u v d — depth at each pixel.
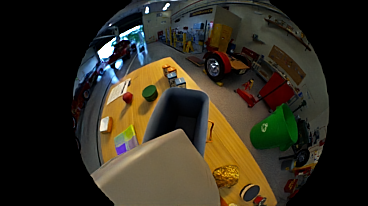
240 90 1.571
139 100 0.326
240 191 0.144
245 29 1.661
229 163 0.223
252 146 1.036
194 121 0.298
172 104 0.233
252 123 1.283
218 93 1.590
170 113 0.223
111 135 0.190
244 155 0.239
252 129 1.146
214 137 0.275
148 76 0.441
